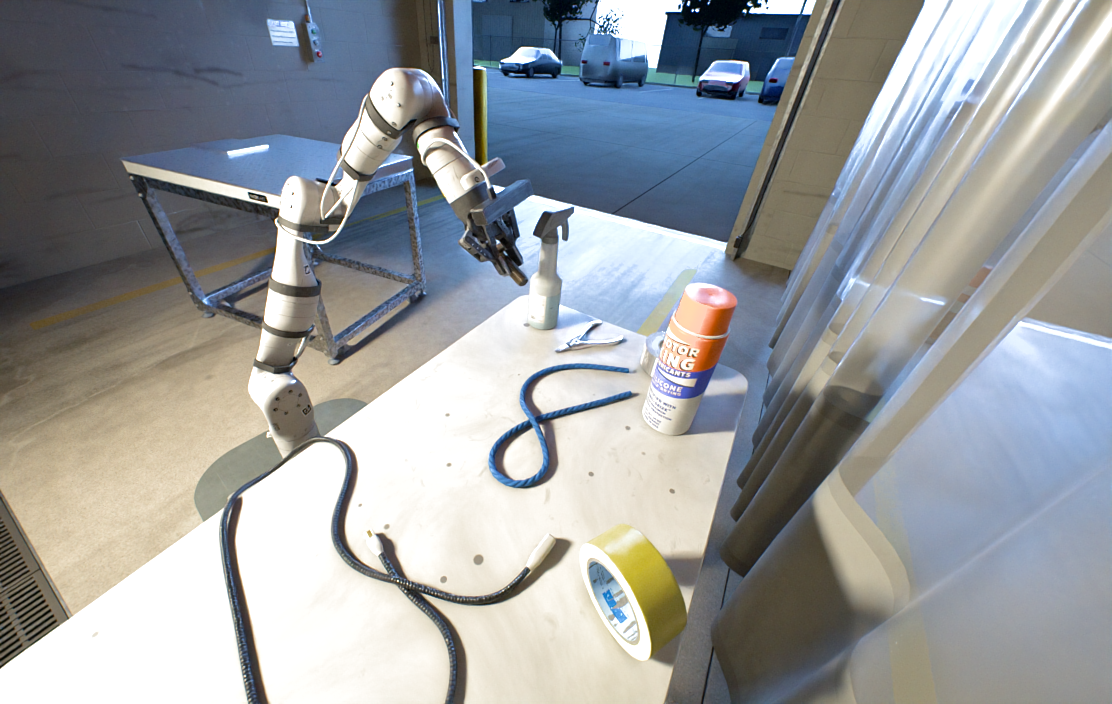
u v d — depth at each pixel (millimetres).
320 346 1782
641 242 3304
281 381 847
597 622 434
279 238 771
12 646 956
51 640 394
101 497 1267
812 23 2361
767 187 2857
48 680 370
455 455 601
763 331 2298
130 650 392
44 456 1373
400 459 589
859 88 2382
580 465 599
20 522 1190
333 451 594
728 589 1155
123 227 2521
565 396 718
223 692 371
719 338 545
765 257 3081
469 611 436
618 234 3423
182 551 468
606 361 808
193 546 473
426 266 2716
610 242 3264
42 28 2010
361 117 622
